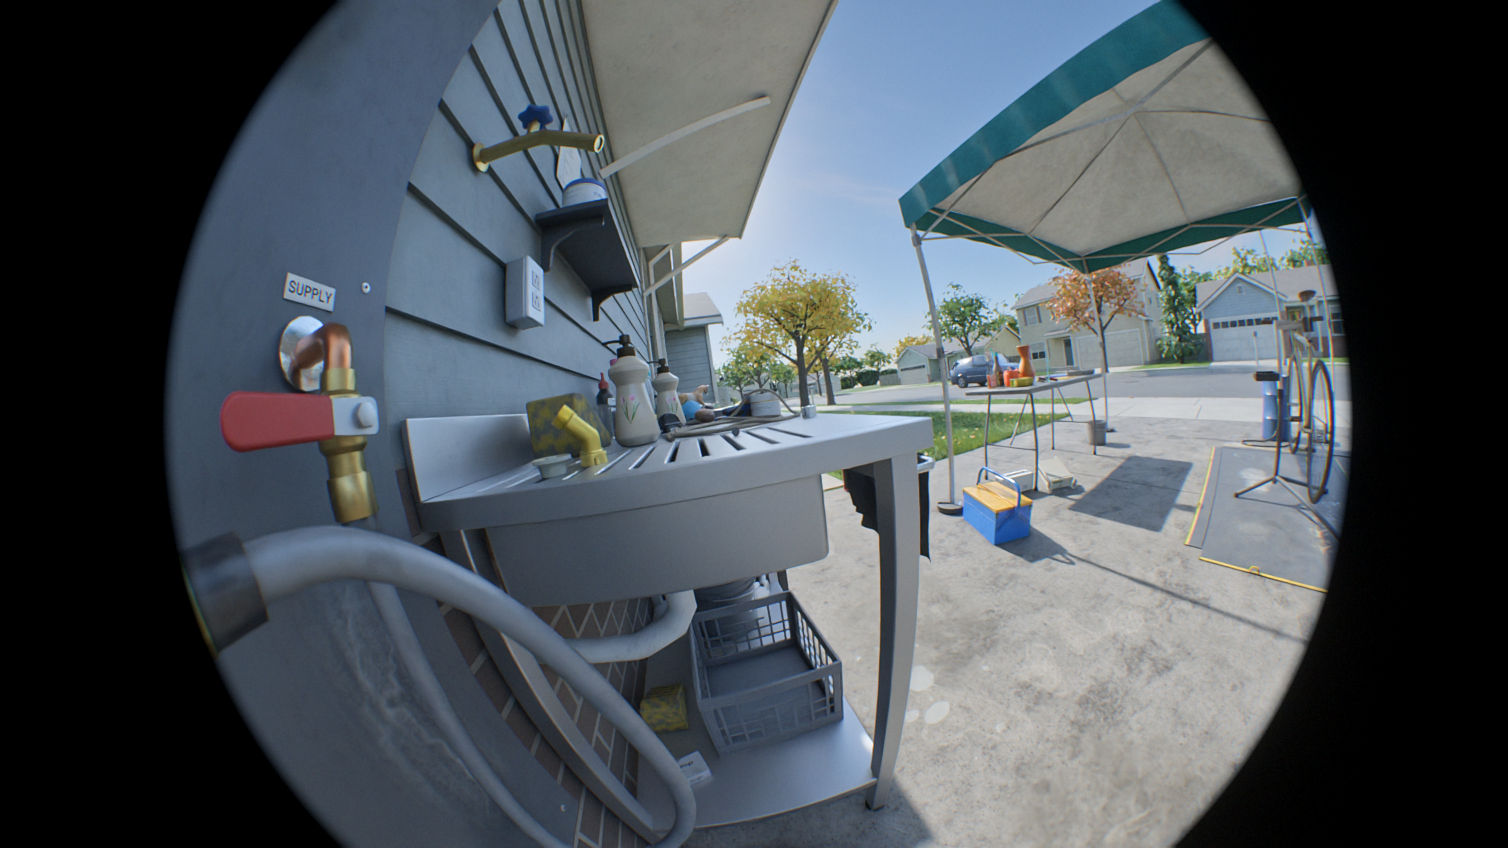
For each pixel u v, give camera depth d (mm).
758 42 795
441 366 271
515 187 415
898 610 312
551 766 221
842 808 381
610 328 1310
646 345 2668
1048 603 809
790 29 725
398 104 84
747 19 664
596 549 257
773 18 664
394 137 102
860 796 404
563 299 722
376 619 102
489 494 217
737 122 1326
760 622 932
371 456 141
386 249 144
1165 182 787
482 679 203
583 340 901
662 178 1724
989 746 415
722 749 452
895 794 384
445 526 205
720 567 280
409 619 136
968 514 1657
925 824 280
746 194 2087
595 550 257
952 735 495
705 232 2585
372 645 88
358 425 90
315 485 80
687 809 148
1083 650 533
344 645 64
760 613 982
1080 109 657
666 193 1902
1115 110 660
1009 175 1458
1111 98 475
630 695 593
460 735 97
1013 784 280
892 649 317
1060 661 550
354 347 124
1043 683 513
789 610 787
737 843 315
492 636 223
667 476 248
